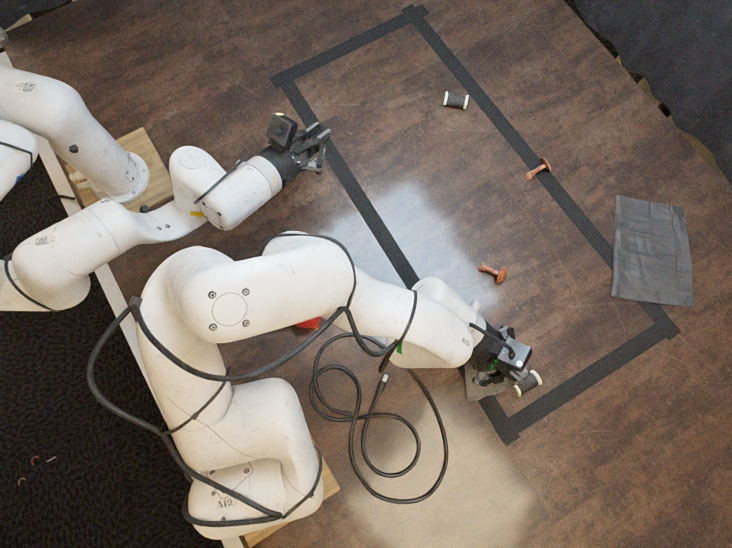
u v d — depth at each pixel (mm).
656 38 1057
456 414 948
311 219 1058
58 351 1890
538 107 1133
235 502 608
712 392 959
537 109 1132
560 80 1153
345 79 1154
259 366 973
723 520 897
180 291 492
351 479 917
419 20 1199
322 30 1192
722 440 935
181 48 1178
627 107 1133
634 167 1091
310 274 525
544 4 1213
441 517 899
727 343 985
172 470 1774
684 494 909
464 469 921
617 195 1068
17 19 1197
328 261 538
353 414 948
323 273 534
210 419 569
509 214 1061
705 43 970
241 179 813
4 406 1835
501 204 1067
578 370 971
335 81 1152
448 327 681
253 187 818
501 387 948
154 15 1204
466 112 1130
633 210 1059
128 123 1122
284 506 612
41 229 2026
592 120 1124
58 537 1715
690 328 993
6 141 730
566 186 1079
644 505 904
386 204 1068
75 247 691
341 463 924
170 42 1183
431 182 1082
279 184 862
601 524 896
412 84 1150
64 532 1719
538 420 945
